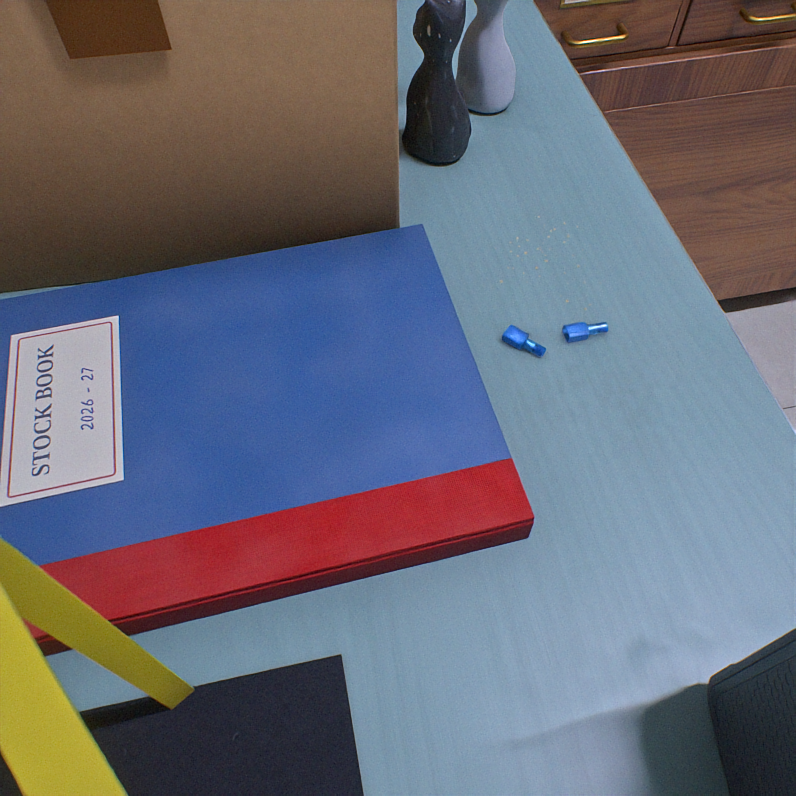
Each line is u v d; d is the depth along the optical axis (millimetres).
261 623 333
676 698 314
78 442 361
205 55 344
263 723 307
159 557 326
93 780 115
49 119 358
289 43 345
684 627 331
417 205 494
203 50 342
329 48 351
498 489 345
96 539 332
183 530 334
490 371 414
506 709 312
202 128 376
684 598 338
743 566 347
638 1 842
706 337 427
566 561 349
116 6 317
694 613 334
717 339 426
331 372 385
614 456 382
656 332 429
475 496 343
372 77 367
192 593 317
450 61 468
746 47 915
